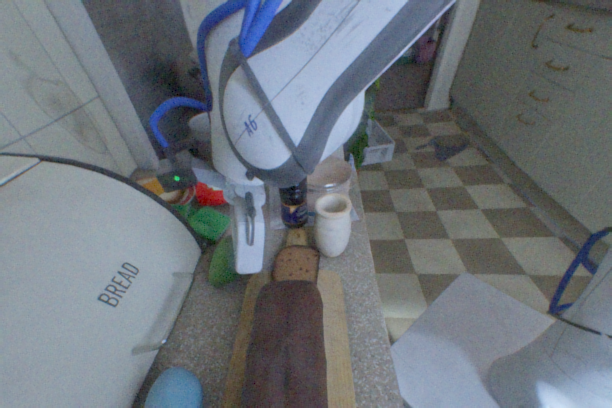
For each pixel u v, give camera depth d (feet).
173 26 3.003
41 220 1.170
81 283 1.108
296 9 0.586
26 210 1.183
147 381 1.256
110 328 1.121
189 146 2.287
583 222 5.581
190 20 3.540
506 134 7.532
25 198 1.218
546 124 6.426
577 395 1.429
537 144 6.598
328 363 1.204
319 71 0.603
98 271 1.164
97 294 1.128
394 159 8.751
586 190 5.557
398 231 6.444
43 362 0.957
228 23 0.873
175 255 1.497
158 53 2.699
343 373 1.174
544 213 6.599
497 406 1.761
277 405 0.871
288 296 1.146
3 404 0.878
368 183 7.899
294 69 0.611
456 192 7.384
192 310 1.491
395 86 13.207
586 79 5.746
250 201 1.115
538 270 5.541
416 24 0.546
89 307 1.093
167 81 2.807
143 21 2.532
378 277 5.518
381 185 7.797
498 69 8.056
